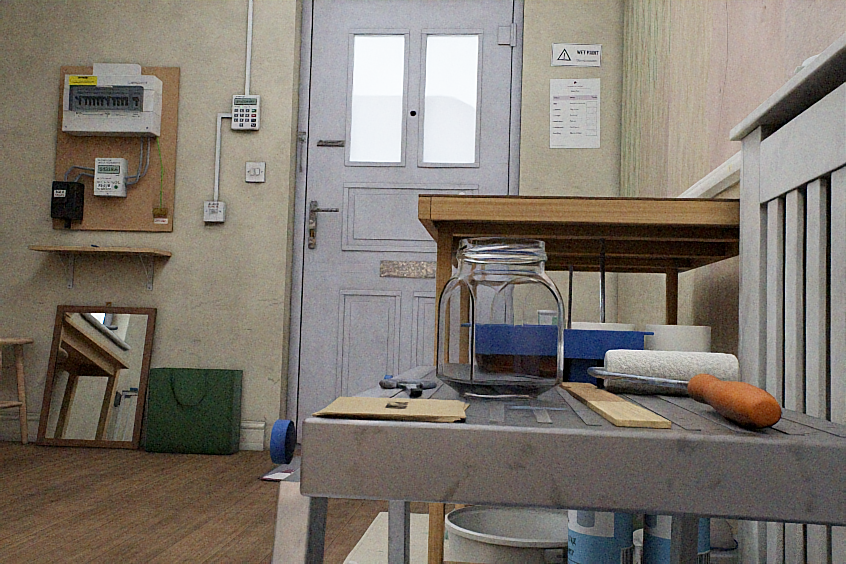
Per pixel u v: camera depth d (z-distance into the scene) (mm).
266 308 3660
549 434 421
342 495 429
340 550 2067
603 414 480
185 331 3687
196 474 3018
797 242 922
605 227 1345
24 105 3817
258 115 3692
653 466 416
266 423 3630
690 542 930
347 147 3796
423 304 3727
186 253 3708
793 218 932
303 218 3792
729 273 1812
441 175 3754
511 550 1292
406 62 3795
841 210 803
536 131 3599
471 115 3772
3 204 3798
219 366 3664
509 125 3740
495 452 423
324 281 3774
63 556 1961
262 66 3727
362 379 3728
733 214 1152
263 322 3658
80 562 1916
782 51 1511
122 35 3795
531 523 1527
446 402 508
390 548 965
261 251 3678
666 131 2563
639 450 417
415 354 3712
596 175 3564
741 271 1116
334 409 447
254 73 3729
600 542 1097
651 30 2889
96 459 3281
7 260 3781
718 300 1897
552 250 1649
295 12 3730
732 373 652
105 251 3556
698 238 1331
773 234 999
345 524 2333
